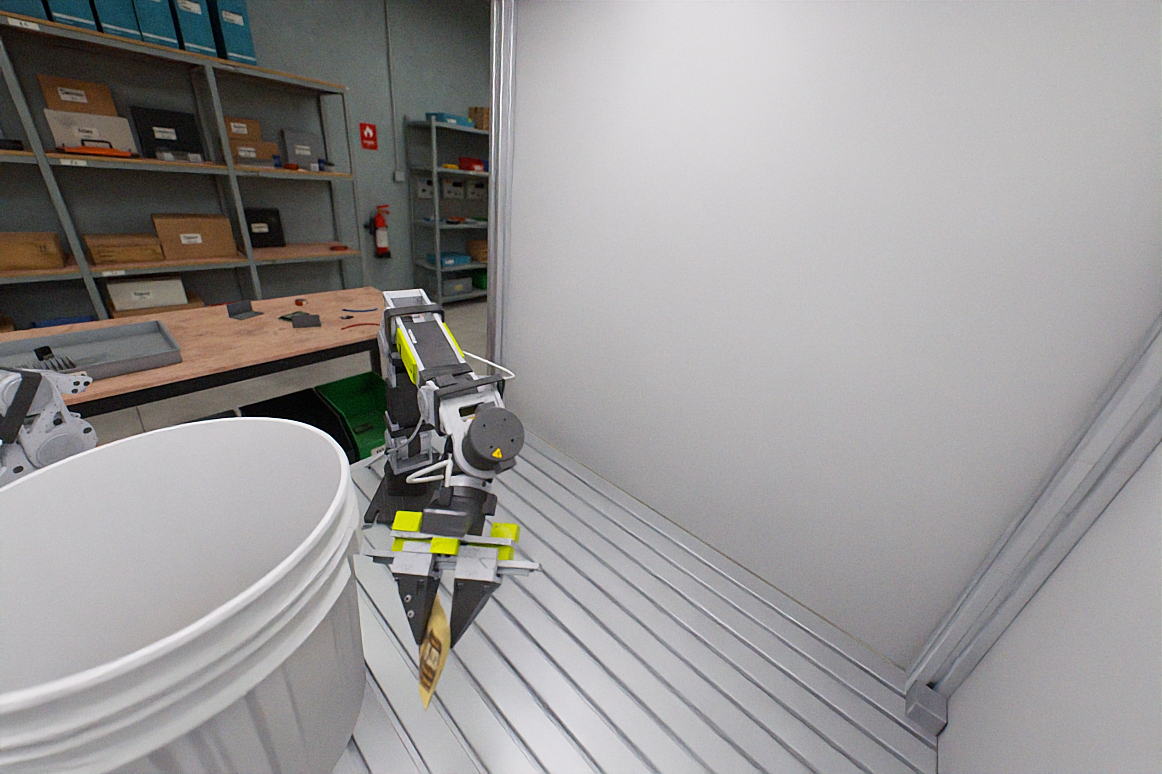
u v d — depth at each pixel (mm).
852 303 568
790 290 615
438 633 388
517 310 1044
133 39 2222
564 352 969
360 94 3506
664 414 823
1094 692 352
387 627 634
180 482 487
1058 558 465
